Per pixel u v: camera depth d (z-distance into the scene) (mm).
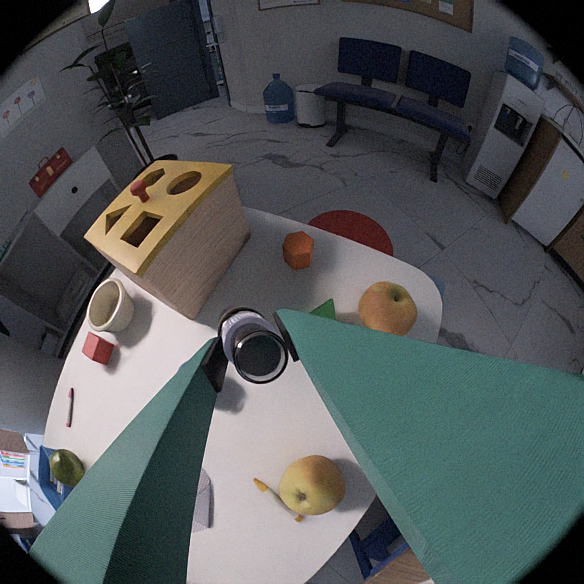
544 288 767
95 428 224
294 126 1536
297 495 149
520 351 655
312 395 245
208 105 2207
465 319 762
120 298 264
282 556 147
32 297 657
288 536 164
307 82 1303
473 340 719
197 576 116
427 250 917
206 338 282
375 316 219
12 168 283
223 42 1073
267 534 166
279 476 204
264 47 1047
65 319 788
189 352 275
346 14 573
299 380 254
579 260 589
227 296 306
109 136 773
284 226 353
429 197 1080
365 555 299
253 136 1489
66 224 616
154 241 186
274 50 1063
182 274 236
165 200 212
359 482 193
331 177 1166
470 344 714
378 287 226
